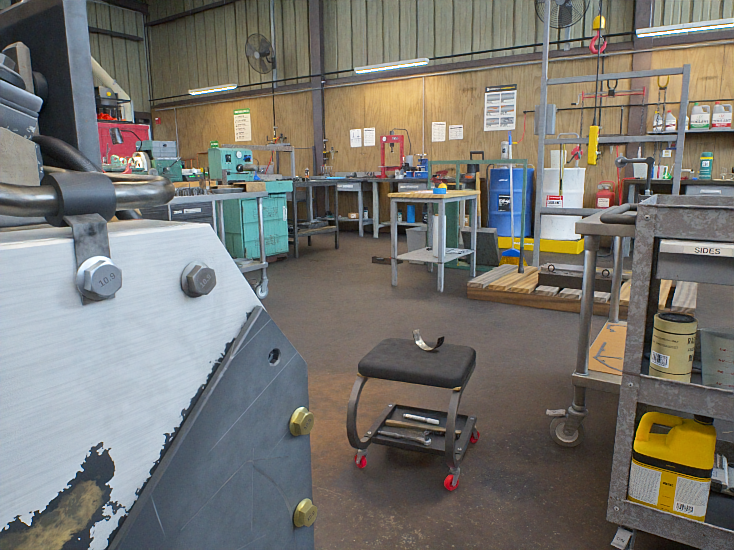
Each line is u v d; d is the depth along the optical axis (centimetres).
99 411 21.3
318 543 143.3
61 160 31.0
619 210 136.6
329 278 495.4
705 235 108.6
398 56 794.0
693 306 328.8
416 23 769.6
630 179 570.2
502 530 147.3
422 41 767.3
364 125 826.7
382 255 622.3
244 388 27.5
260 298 418.3
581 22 644.4
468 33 726.3
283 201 585.1
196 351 25.3
